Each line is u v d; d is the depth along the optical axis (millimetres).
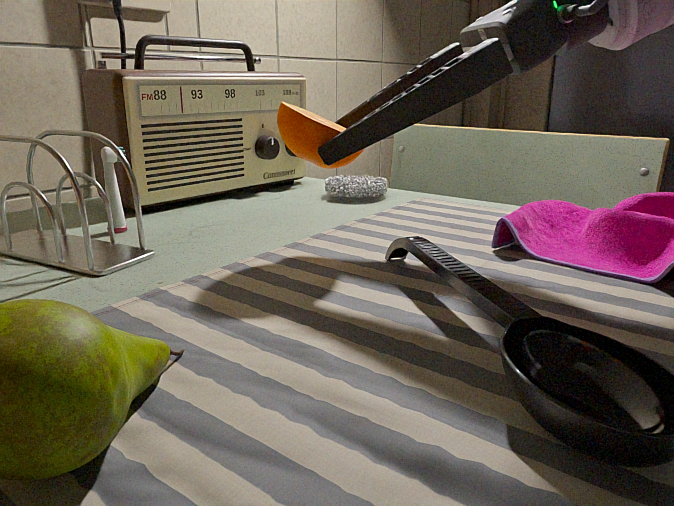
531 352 232
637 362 209
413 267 377
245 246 428
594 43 384
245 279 353
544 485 166
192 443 193
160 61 658
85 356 164
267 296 325
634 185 626
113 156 448
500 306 244
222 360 250
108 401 168
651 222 365
